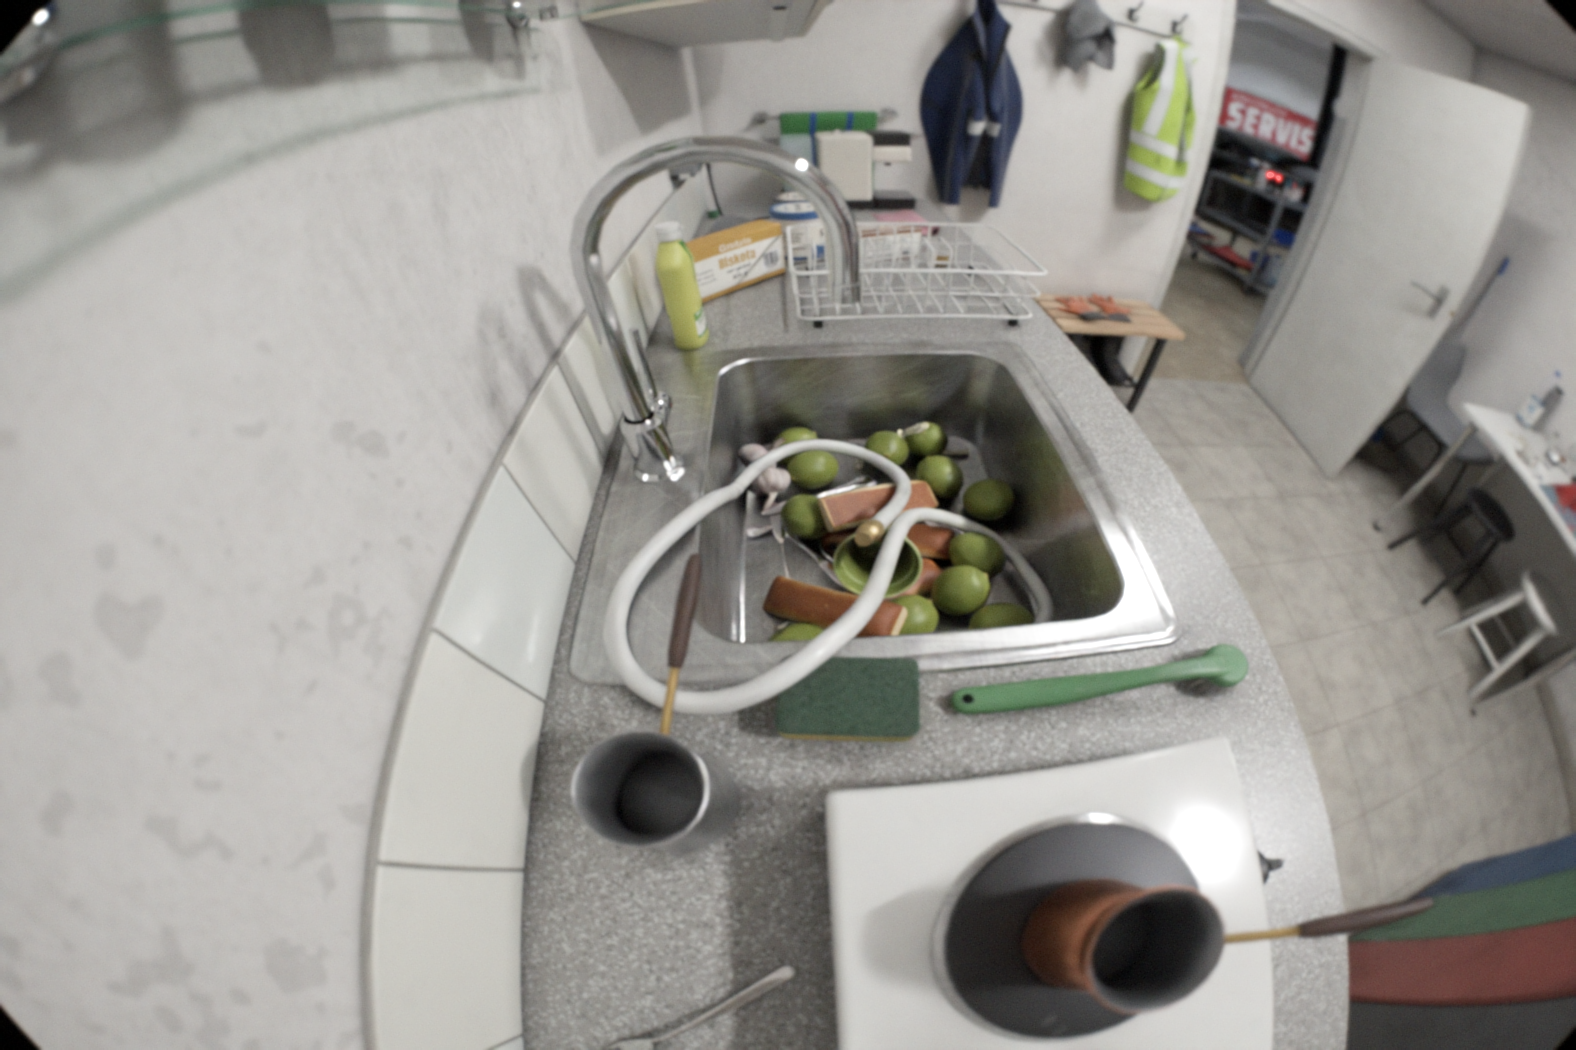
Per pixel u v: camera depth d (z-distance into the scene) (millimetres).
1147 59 947
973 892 224
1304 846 256
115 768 73
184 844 88
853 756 359
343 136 162
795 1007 235
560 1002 231
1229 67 5389
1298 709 1102
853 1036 177
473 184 296
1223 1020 141
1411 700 1022
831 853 255
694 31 619
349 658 210
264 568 165
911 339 727
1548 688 780
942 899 230
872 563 658
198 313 119
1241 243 4025
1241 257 3234
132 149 54
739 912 285
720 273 819
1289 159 6898
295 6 76
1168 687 370
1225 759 261
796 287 814
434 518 294
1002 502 659
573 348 489
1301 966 184
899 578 611
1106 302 1749
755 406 767
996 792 269
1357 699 1077
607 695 398
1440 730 920
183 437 122
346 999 115
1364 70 668
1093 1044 153
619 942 267
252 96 94
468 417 332
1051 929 183
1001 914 213
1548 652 823
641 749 307
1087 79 1061
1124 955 182
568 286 490
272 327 160
